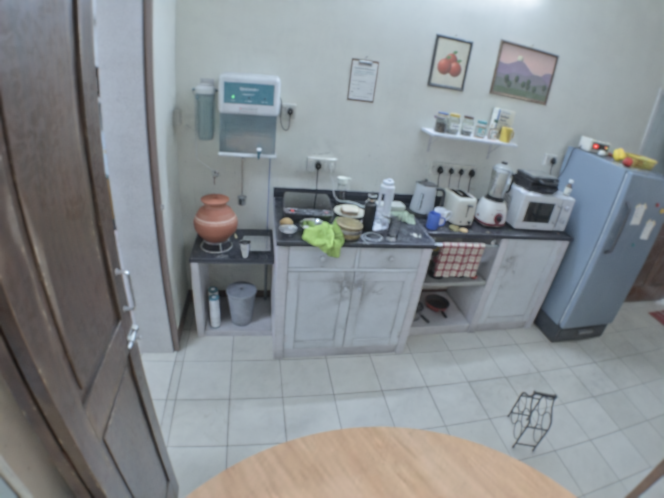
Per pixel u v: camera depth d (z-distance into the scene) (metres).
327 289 2.109
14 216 0.451
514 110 2.405
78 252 0.678
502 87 2.302
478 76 2.249
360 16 1.965
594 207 2.334
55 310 0.580
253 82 1.855
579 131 2.572
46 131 0.533
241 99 1.884
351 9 1.938
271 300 2.596
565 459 1.789
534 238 2.375
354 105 2.215
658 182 2.092
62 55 0.553
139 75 1.449
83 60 0.628
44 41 0.488
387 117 2.287
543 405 2.148
